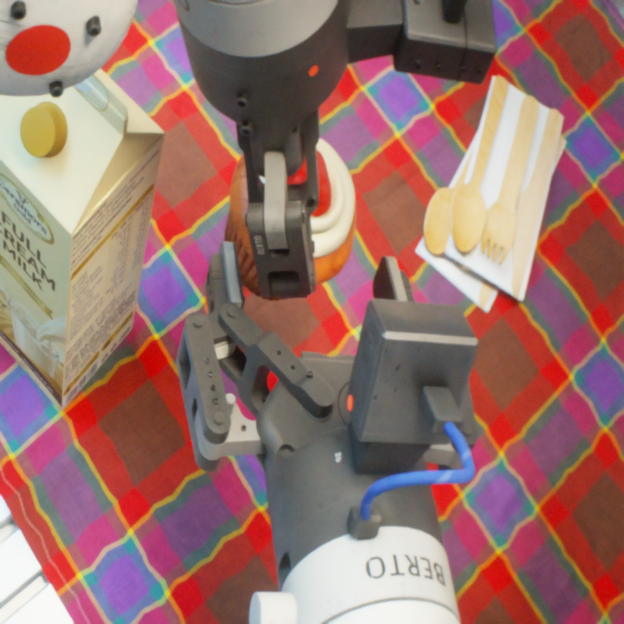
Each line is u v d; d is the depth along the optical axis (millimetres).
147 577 700
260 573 702
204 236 781
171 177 796
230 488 720
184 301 764
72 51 330
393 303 407
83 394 740
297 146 468
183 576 700
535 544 710
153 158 574
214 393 485
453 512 717
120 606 693
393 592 405
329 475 442
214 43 422
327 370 501
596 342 761
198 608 694
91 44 331
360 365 414
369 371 404
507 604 696
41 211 555
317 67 432
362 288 770
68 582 698
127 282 676
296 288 501
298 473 454
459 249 757
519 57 843
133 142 549
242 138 494
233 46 417
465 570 704
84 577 699
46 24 318
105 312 676
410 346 393
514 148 800
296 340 756
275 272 504
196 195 792
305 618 423
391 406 406
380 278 554
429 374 400
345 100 823
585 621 692
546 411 742
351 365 504
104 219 569
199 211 787
